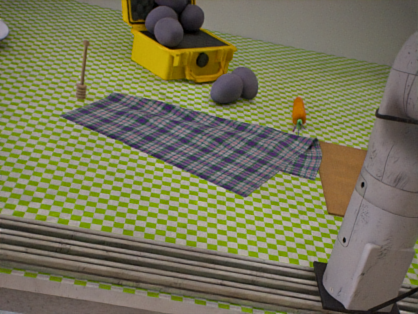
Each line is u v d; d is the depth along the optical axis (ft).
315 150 4.374
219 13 6.184
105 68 4.899
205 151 4.067
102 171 3.613
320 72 5.845
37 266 2.775
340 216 3.718
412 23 6.226
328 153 4.384
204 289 2.827
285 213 3.627
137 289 2.822
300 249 3.348
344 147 4.520
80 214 3.218
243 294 2.839
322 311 2.897
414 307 3.004
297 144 4.385
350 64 6.218
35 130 3.856
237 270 2.963
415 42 2.414
